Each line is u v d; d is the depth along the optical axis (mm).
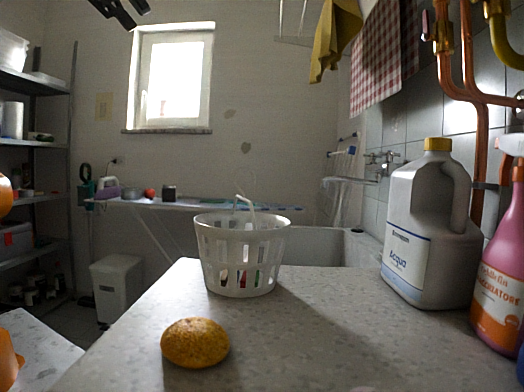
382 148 985
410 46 632
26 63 1739
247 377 250
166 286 448
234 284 421
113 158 1889
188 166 1870
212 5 1768
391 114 902
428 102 654
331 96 1777
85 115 1885
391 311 384
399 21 596
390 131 911
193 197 1816
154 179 1892
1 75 1351
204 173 1868
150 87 1969
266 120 1815
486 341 280
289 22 1749
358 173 1302
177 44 1928
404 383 235
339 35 742
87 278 1993
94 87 1864
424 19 407
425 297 374
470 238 362
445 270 365
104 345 275
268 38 1767
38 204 1970
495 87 413
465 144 507
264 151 1833
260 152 1835
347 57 1529
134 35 1819
